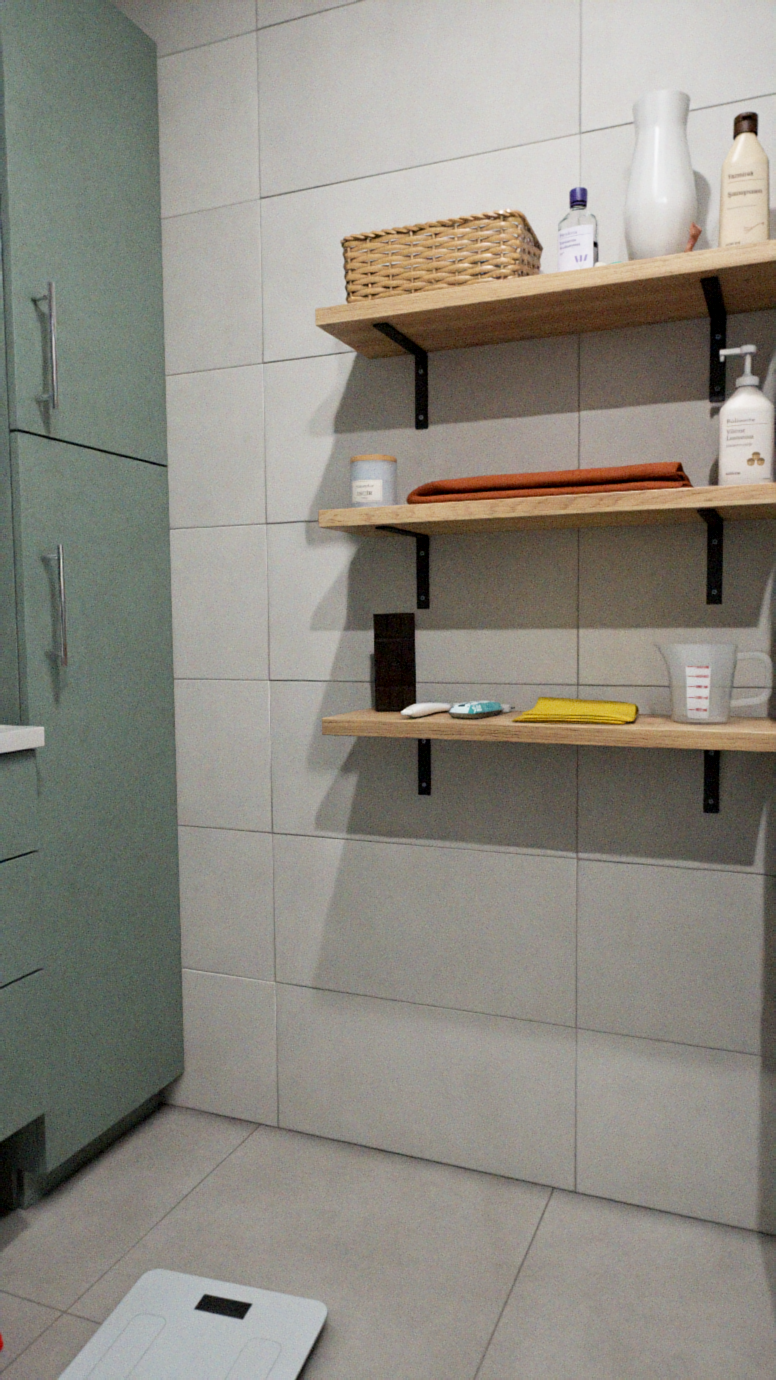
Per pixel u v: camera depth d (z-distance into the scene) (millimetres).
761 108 1477
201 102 1846
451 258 1476
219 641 1919
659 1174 1660
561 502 1419
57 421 1636
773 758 1540
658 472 1393
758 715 1544
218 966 1979
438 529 1628
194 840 1978
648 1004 1645
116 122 1761
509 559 1681
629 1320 1405
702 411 1542
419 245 1492
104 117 1730
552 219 1609
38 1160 1657
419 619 1753
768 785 1546
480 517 1468
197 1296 1422
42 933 1528
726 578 1547
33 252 1577
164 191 1891
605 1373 1307
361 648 1801
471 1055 1777
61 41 1626
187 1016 2017
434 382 1709
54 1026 1658
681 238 1410
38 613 1603
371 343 1649
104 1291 1478
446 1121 1807
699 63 1506
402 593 1762
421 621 1752
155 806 1911
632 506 1381
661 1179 1659
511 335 1612
